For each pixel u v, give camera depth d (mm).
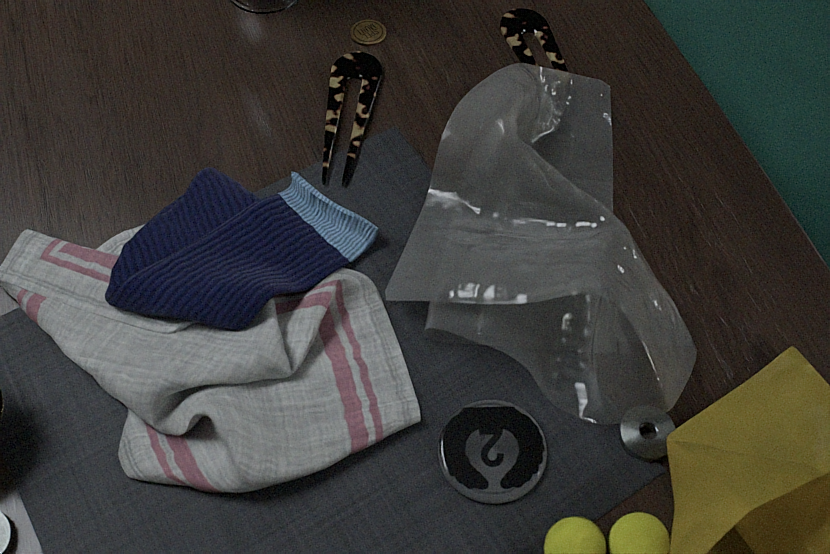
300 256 502
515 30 607
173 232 506
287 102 575
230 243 498
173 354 458
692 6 733
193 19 614
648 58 603
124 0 623
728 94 682
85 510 435
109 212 528
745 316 501
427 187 541
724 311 502
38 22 612
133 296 468
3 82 582
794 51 710
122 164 547
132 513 435
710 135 569
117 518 433
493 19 618
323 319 492
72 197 534
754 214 538
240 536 431
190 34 606
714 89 684
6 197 533
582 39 610
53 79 583
